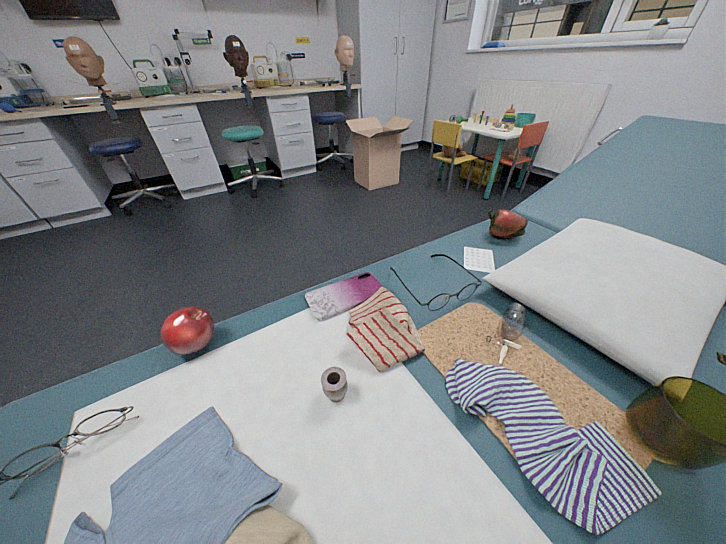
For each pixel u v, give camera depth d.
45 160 1.746
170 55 2.158
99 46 1.954
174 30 1.948
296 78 2.708
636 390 0.369
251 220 1.986
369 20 2.354
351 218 1.964
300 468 0.309
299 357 0.427
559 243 0.530
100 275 1.506
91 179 2.022
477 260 0.617
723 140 0.739
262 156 2.776
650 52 1.529
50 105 1.907
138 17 1.972
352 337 0.409
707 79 1.389
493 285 0.506
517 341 0.436
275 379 0.398
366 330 0.423
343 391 0.348
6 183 1.717
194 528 0.244
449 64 2.694
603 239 0.525
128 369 0.419
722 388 0.367
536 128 1.844
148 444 0.333
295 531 0.246
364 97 2.708
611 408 0.349
